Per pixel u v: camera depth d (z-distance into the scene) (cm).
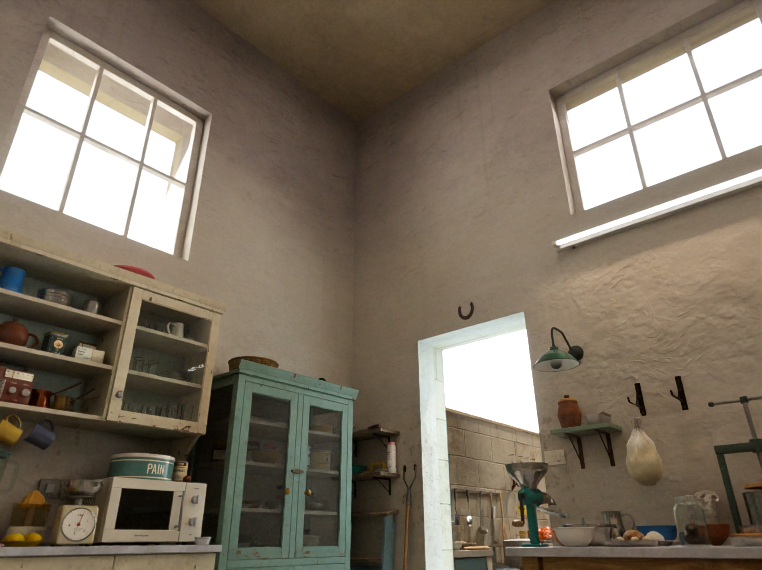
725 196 292.2
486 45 454.3
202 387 296.0
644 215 314.3
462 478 557.8
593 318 319.0
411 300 417.7
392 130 500.6
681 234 301.4
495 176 402.4
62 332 277.0
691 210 302.0
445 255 409.7
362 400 417.8
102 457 277.6
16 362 252.3
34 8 319.1
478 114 434.6
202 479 295.6
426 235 429.4
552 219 358.7
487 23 438.9
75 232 299.9
